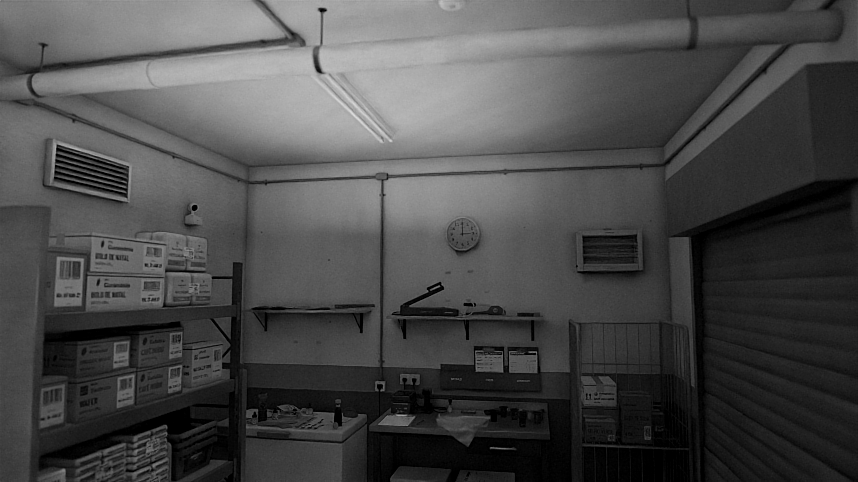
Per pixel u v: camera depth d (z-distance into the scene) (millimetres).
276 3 1968
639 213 3989
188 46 2311
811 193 1667
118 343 2542
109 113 3082
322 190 4489
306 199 4509
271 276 4505
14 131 2489
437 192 4299
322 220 4464
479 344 4124
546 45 1799
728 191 2128
